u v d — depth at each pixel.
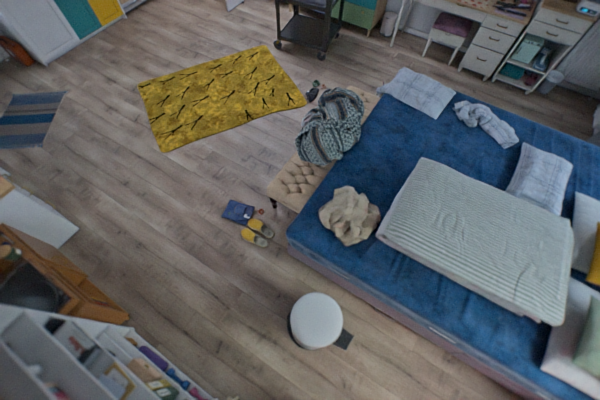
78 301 1.663
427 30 3.924
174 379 1.962
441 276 1.820
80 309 1.666
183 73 3.637
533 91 3.496
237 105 3.357
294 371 2.078
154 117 3.273
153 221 2.657
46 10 3.444
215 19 4.235
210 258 2.489
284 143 3.097
